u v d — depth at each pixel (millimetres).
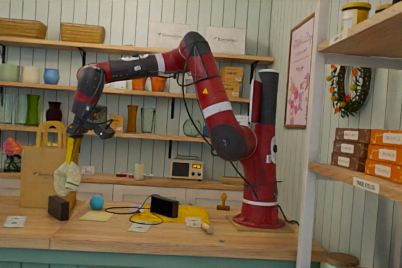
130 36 3231
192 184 2992
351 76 1720
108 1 3212
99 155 3245
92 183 2955
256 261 1338
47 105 3210
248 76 3295
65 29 2970
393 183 795
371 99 1533
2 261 1292
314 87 1173
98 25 2993
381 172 870
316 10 1184
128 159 3259
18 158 2946
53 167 1674
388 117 1404
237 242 1369
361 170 979
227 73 3105
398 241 1215
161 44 3009
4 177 2913
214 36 3035
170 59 1637
